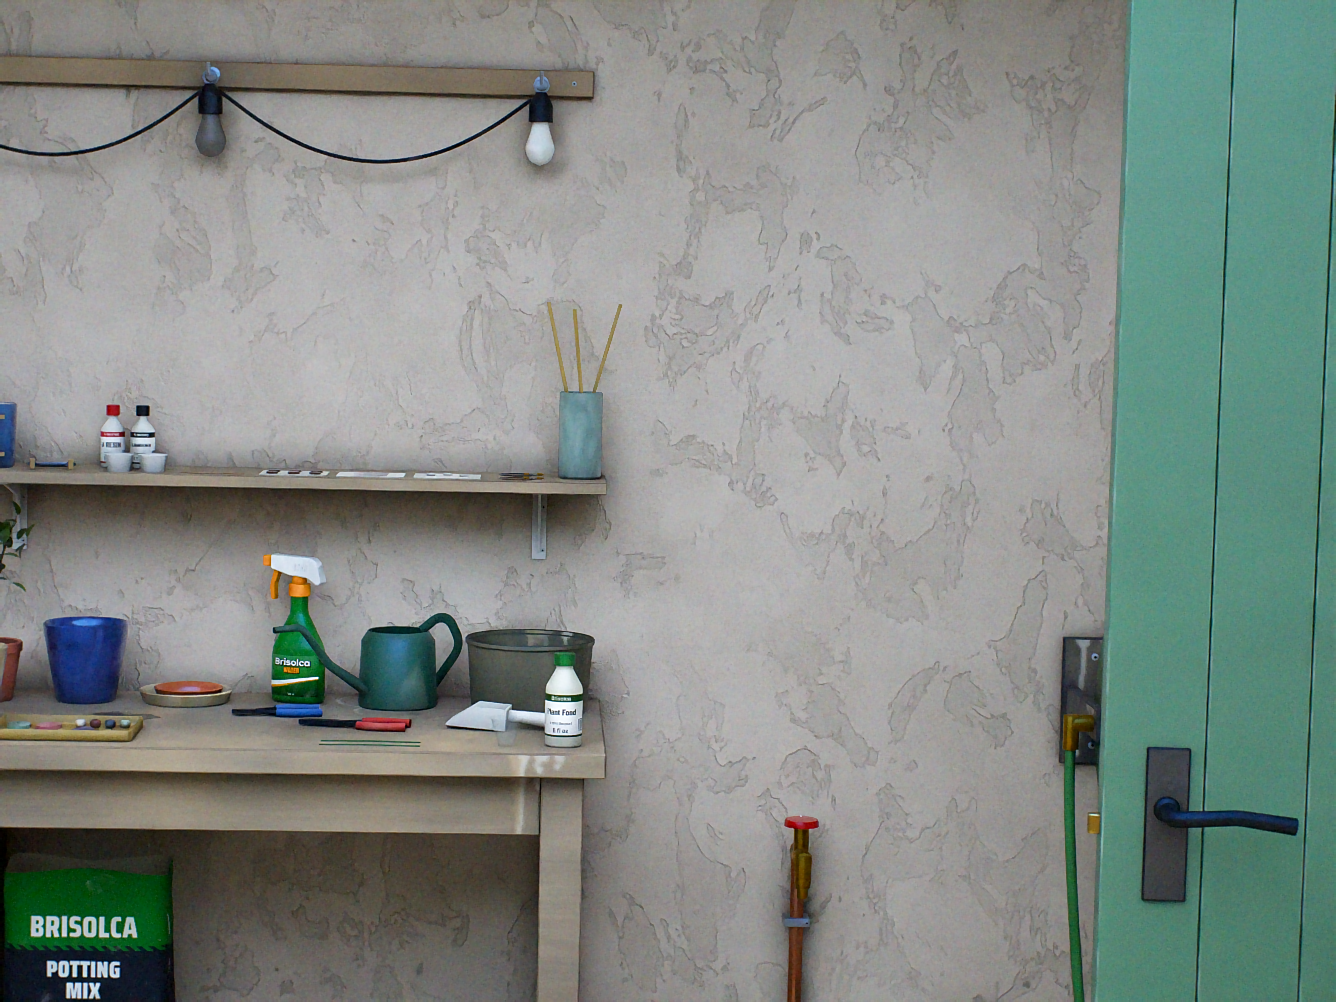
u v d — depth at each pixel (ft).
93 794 13.032
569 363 14.476
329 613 14.526
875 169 14.464
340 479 13.915
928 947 14.800
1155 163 8.870
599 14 14.342
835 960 14.785
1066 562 14.669
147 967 13.851
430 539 14.518
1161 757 8.998
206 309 14.375
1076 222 14.530
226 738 13.138
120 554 14.455
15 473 13.845
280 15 14.274
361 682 14.050
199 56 14.273
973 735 14.721
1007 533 14.644
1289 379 8.904
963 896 14.787
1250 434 8.923
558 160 14.391
